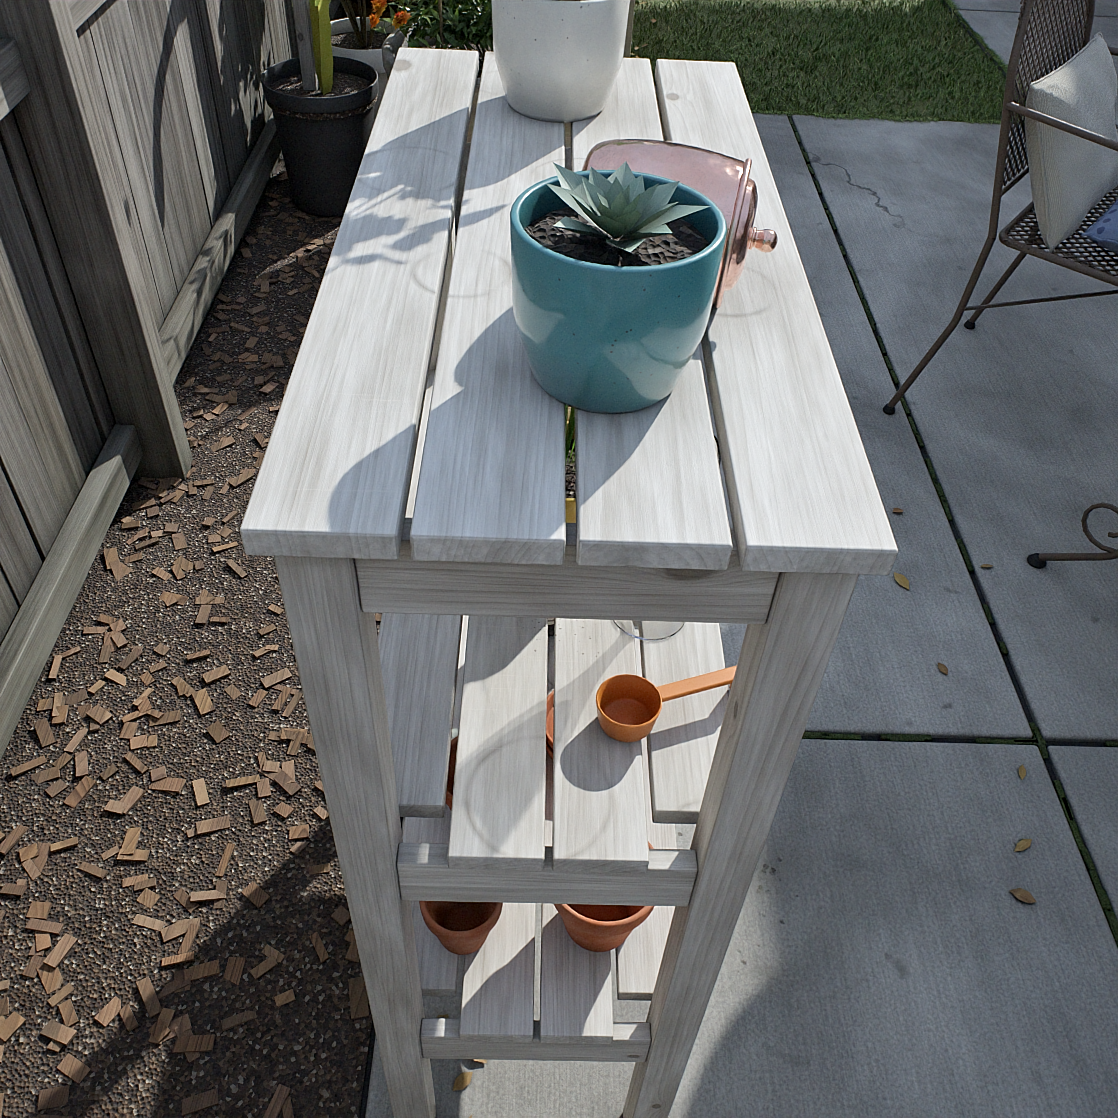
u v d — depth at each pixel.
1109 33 4.205
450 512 0.502
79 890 1.388
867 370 2.359
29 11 1.407
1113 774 1.587
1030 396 2.311
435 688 0.831
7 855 1.420
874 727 1.632
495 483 0.519
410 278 0.661
